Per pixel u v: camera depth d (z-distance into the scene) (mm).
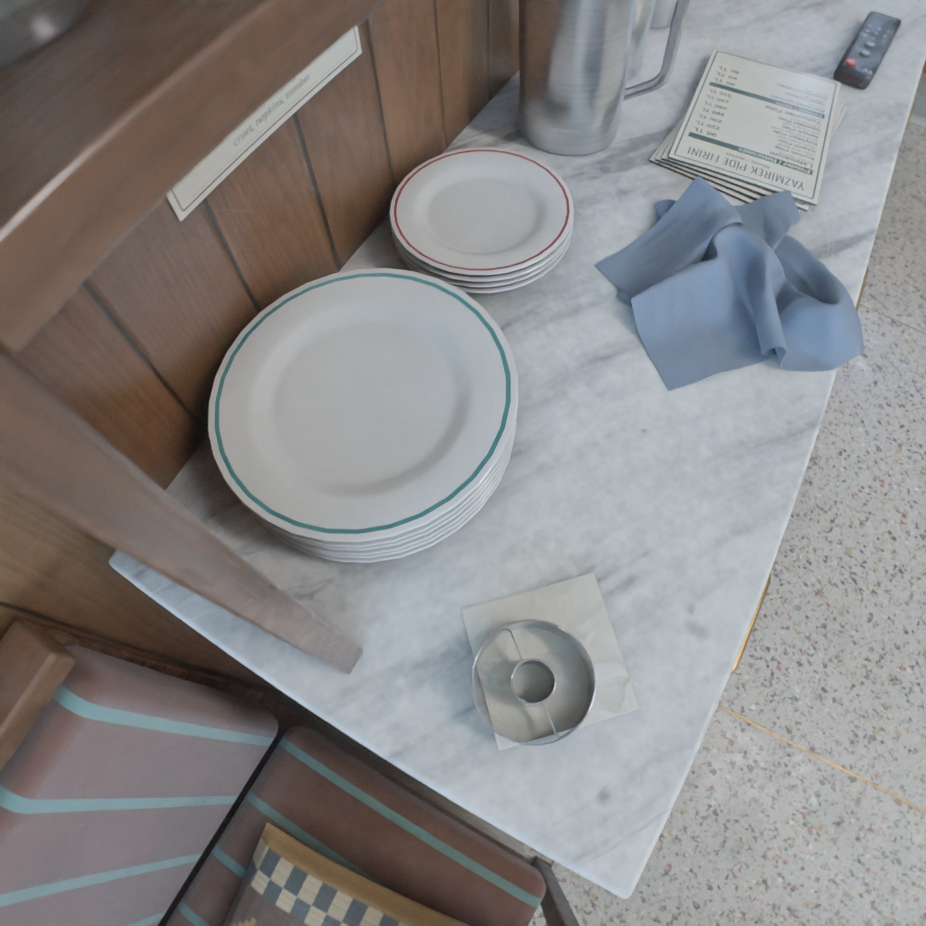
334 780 772
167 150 112
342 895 651
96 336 360
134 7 118
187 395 465
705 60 701
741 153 601
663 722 399
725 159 598
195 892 718
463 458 420
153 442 453
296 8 121
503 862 725
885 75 681
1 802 392
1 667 386
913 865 1045
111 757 473
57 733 415
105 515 143
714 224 529
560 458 484
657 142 635
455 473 415
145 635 593
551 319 540
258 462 429
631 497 468
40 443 116
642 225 583
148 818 559
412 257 537
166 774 559
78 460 128
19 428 110
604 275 558
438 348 470
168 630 629
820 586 1286
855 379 1497
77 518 135
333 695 419
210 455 503
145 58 108
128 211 111
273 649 434
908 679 1189
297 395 461
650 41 722
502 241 544
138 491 151
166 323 410
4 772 398
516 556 454
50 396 114
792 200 571
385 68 485
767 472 469
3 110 105
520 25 543
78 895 499
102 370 377
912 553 1301
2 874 403
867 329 1560
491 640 419
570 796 384
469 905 701
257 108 127
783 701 1193
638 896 1063
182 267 400
